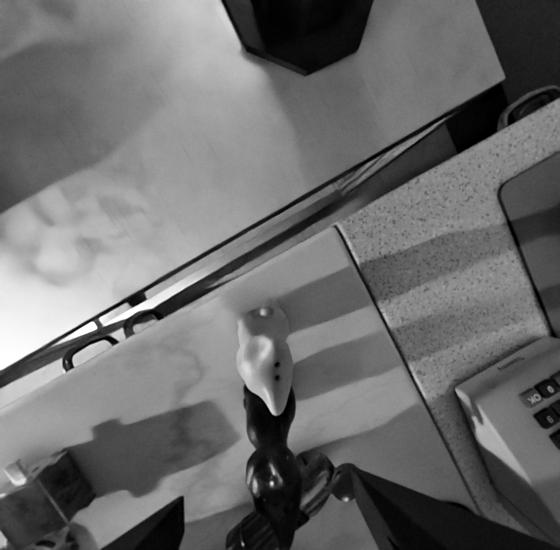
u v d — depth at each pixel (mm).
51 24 263
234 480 222
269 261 212
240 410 217
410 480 244
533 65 839
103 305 293
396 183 1006
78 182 279
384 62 310
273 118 299
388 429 237
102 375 200
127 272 293
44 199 276
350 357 226
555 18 747
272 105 298
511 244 236
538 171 229
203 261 938
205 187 296
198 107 288
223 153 295
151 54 277
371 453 236
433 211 224
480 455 252
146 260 295
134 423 207
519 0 793
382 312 227
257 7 278
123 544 52
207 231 301
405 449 241
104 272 290
